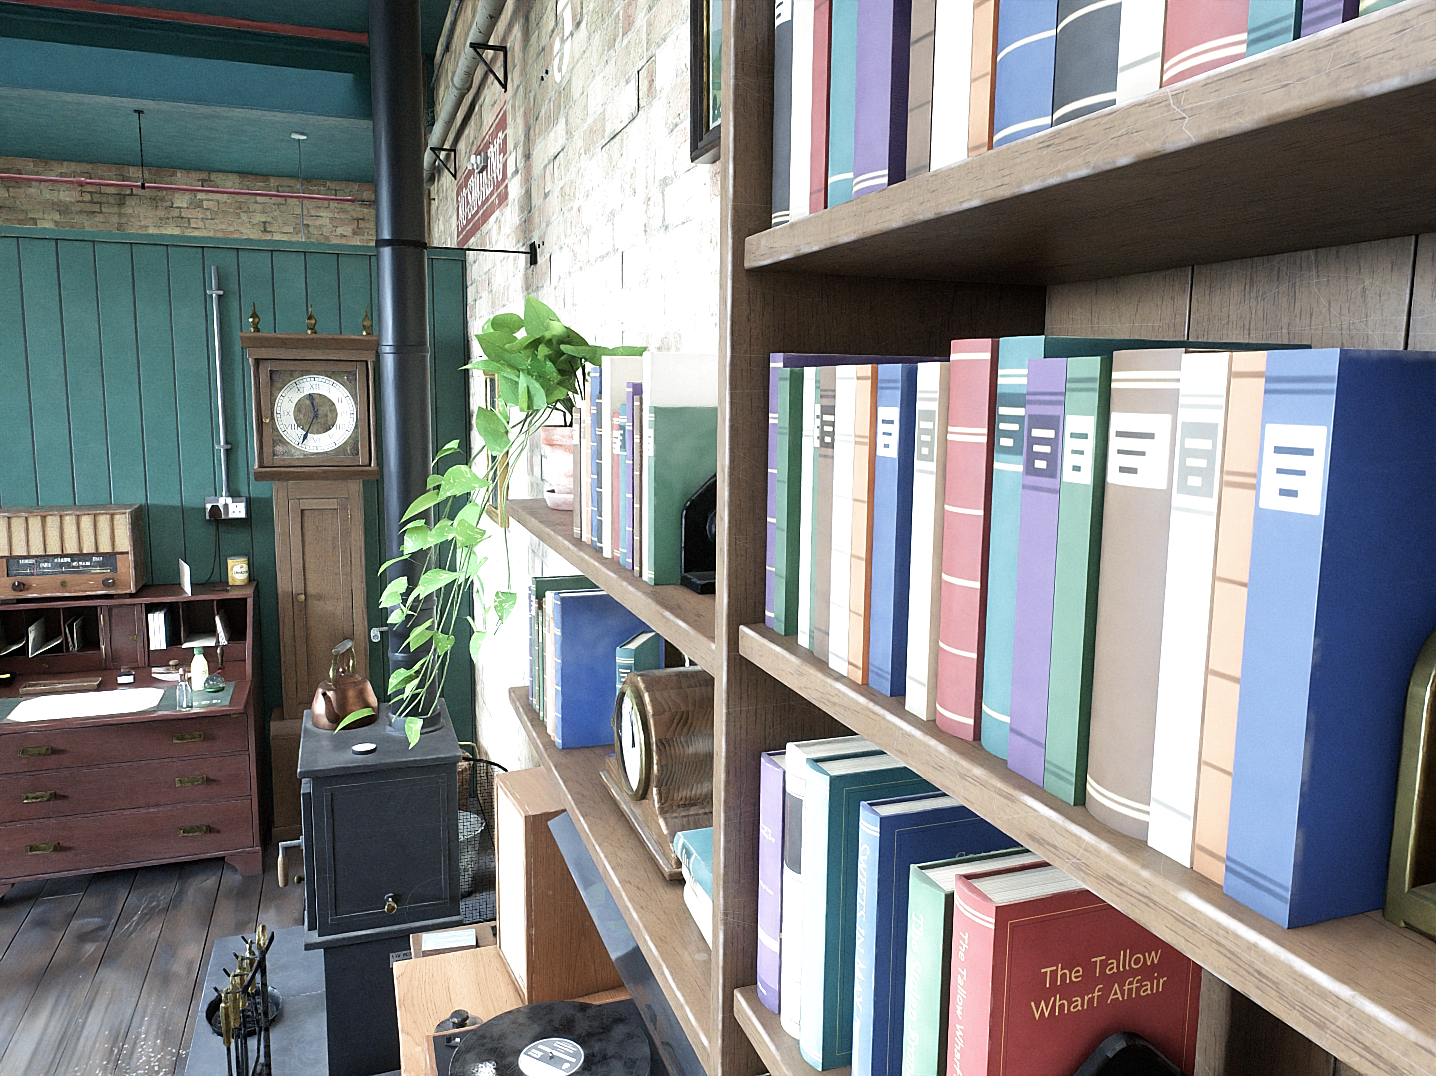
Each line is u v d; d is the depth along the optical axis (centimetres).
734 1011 76.8
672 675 132.5
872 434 56.7
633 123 189.8
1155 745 37.7
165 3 468.4
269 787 437.9
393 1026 277.7
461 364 441.9
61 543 377.8
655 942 107.7
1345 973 29.9
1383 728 32.6
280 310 415.7
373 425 410.2
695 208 158.4
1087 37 39.7
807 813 67.1
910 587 53.3
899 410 54.2
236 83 514.4
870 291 73.4
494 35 342.8
